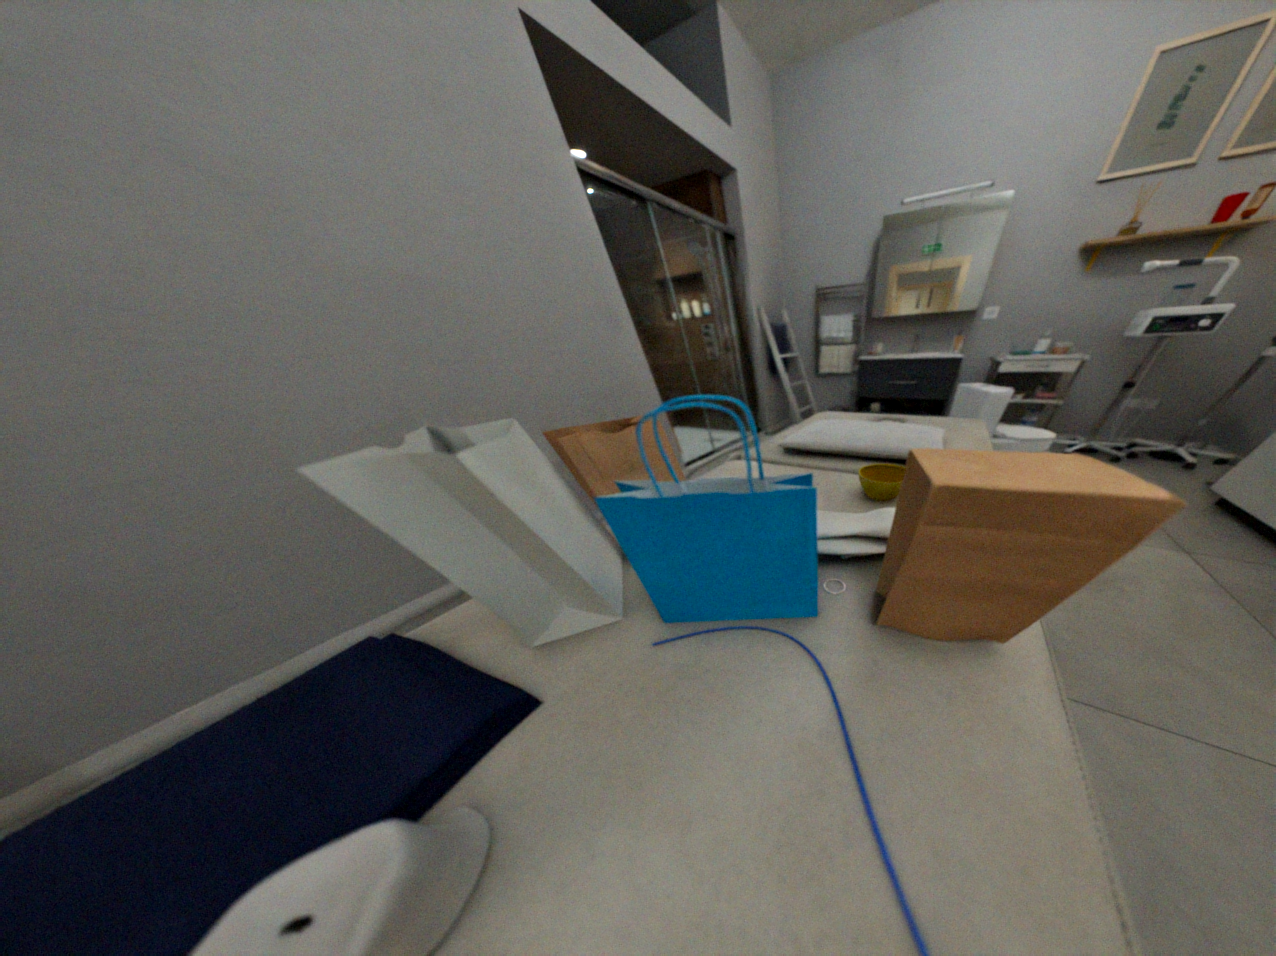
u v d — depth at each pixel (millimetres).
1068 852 186
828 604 361
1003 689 270
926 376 2115
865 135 1772
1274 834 516
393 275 814
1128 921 172
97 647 620
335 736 241
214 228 613
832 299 2385
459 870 173
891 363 2149
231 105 597
